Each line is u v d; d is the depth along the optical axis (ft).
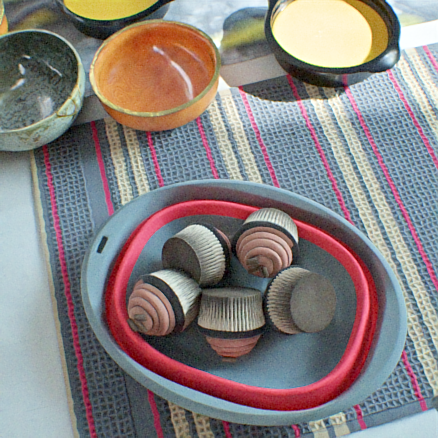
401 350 1.904
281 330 1.961
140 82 2.546
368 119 2.449
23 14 2.813
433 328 2.045
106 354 2.048
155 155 2.406
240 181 2.190
